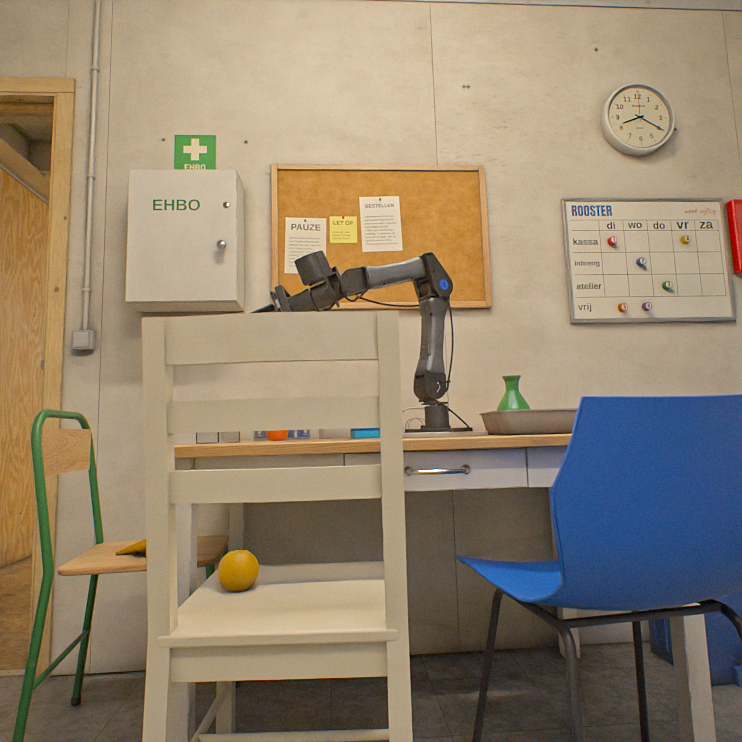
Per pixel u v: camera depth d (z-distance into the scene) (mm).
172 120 1970
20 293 3457
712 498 838
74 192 1912
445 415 1328
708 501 836
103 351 1849
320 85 2028
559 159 2056
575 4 2139
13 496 3338
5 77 1938
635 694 1497
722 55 2162
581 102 2093
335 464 1140
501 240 1999
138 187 1776
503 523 1869
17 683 1674
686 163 2091
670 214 2045
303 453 1102
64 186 1902
